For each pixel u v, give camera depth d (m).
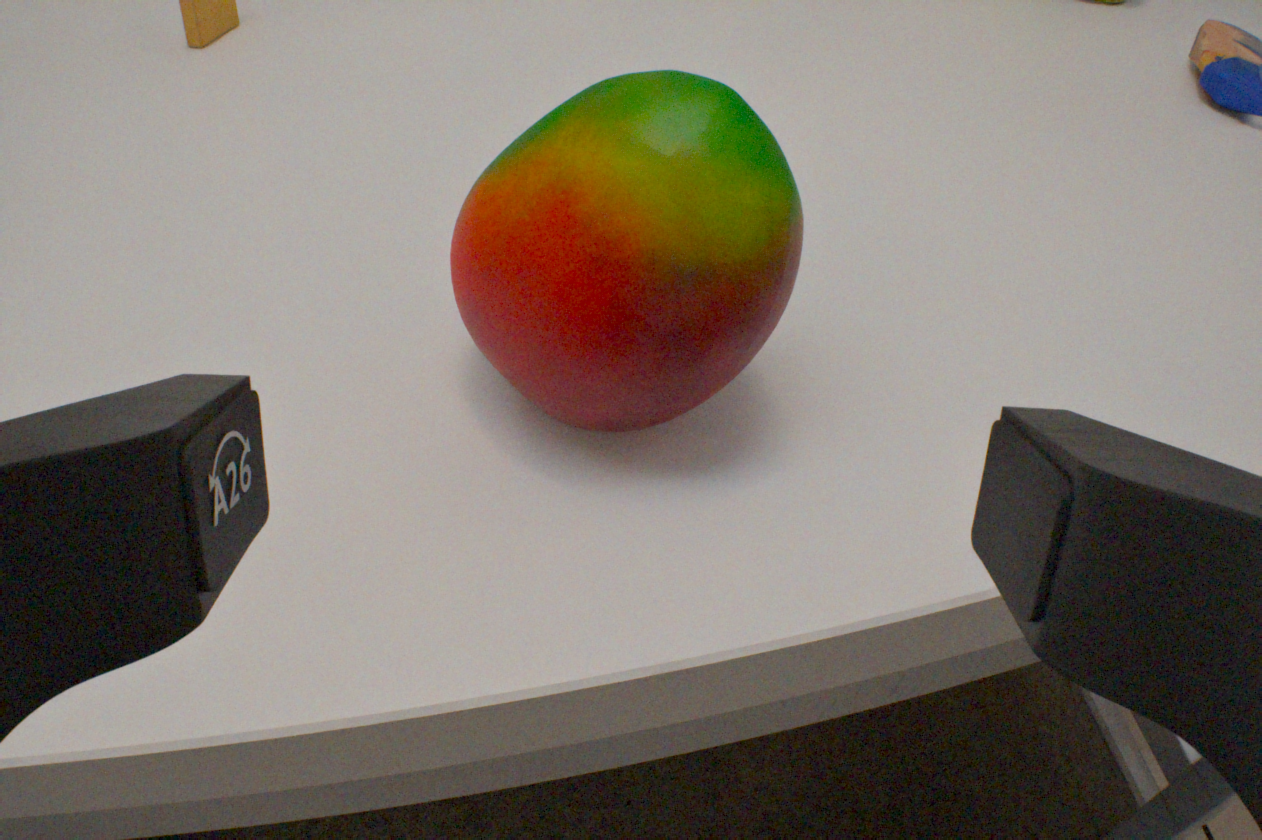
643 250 0.176
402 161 0.315
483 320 0.204
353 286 0.267
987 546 0.101
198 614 0.087
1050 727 0.982
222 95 0.352
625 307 0.182
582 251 0.180
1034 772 0.944
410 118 0.336
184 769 0.176
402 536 0.207
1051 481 0.086
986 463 0.102
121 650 0.080
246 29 0.400
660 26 0.401
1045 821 0.904
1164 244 0.303
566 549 0.207
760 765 0.952
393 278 0.270
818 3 0.432
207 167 0.313
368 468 0.220
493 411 0.235
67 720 0.170
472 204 0.201
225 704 0.176
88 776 0.171
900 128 0.345
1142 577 0.078
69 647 0.076
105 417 0.082
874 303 0.270
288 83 0.358
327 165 0.313
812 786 0.937
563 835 0.894
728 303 0.182
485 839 0.886
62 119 0.344
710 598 0.199
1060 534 0.085
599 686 0.186
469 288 0.203
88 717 0.171
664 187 0.172
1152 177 0.336
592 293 0.183
